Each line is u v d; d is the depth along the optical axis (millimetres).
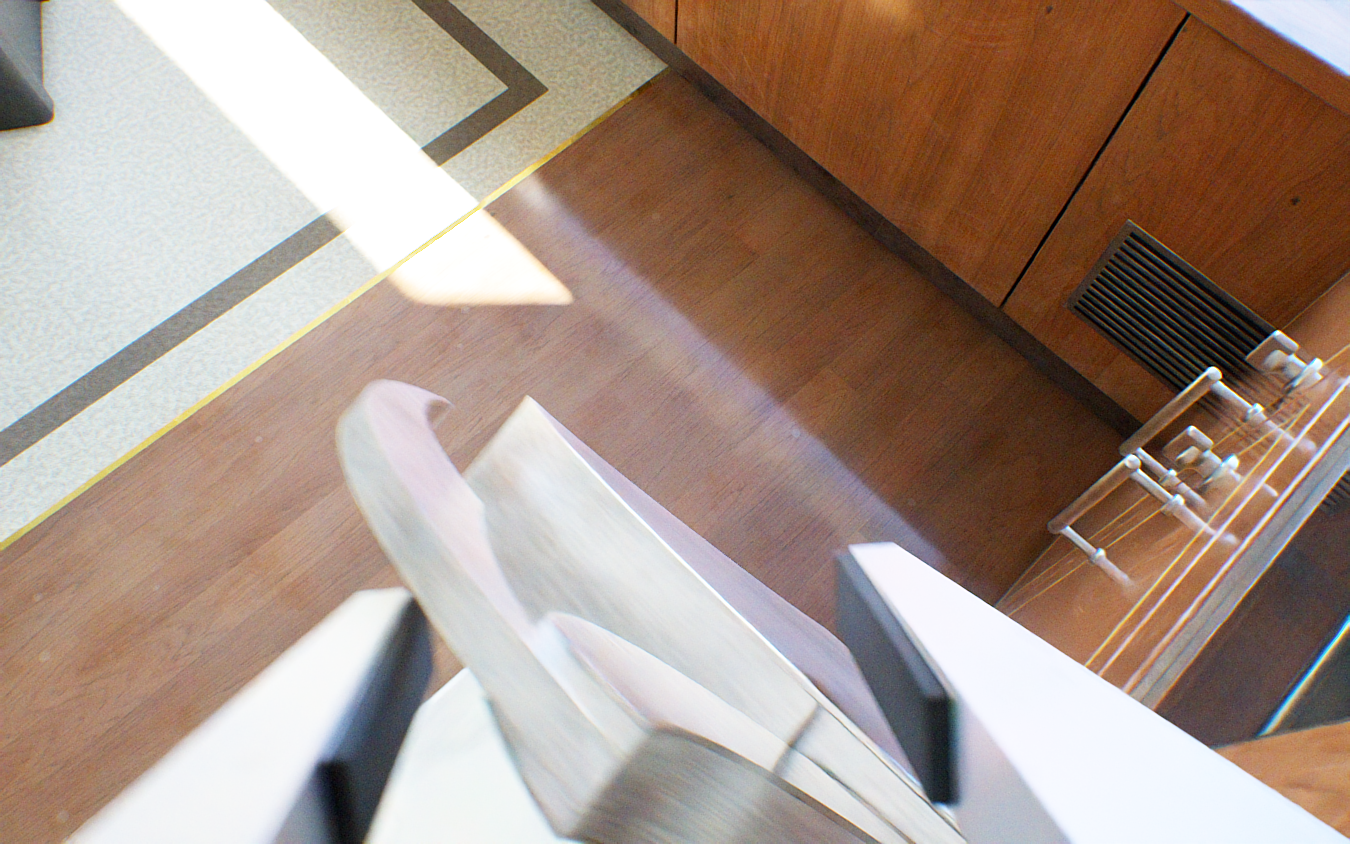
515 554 127
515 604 90
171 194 1649
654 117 1745
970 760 73
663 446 1489
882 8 1273
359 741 77
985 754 69
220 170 1671
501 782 429
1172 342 1266
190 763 72
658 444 1491
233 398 1502
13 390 1498
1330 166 969
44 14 1798
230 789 68
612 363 1545
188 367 1521
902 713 83
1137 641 456
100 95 1728
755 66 1548
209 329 1549
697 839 84
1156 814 58
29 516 1419
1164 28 1005
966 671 77
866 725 102
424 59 1782
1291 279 1082
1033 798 61
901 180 1461
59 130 1695
